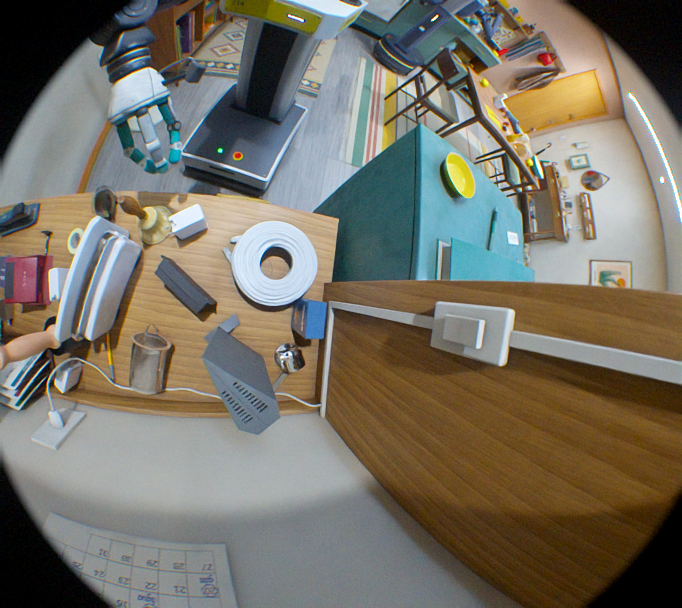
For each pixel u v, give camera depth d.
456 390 0.181
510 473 0.115
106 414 0.226
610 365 0.065
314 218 0.467
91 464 0.115
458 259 0.296
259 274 0.378
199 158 0.687
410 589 0.092
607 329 0.074
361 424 0.319
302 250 0.409
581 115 1.194
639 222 1.026
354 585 0.100
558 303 0.107
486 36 0.678
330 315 0.432
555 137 1.907
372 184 0.412
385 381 0.278
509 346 0.134
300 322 0.401
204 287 0.376
